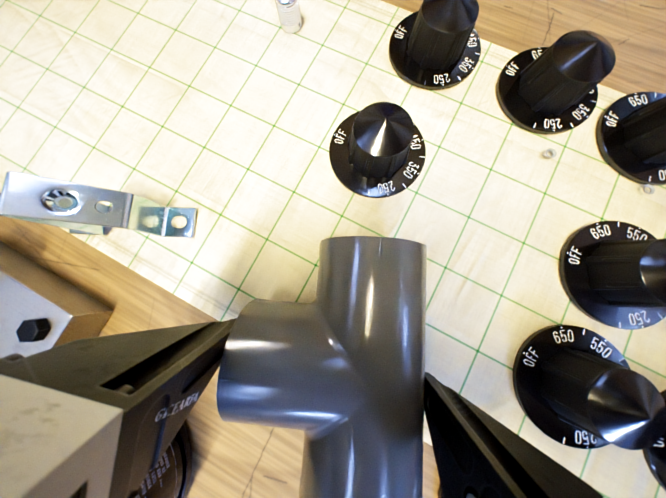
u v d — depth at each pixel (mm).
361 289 82
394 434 76
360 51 156
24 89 163
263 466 123
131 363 58
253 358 81
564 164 140
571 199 136
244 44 161
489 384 124
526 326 127
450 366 126
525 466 61
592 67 118
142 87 159
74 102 159
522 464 62
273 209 143
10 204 97
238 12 165
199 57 161
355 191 138
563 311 127
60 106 159
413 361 82
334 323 85
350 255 86
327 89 153
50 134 157
